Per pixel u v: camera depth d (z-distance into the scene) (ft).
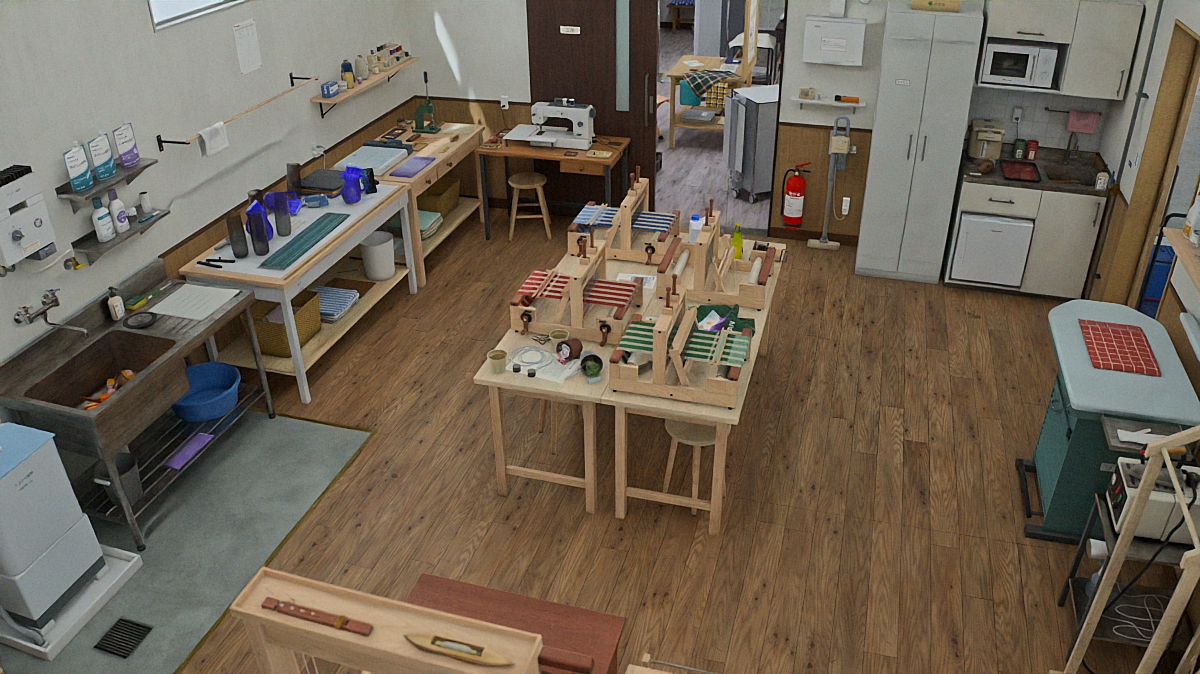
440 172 21.229
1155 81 16.233
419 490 14.911
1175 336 13.840
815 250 22.570
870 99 20.873
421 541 13.868
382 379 17.816
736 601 12.707
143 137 15.035
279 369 16.955
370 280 20.081
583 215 17.268
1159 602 11.562
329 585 7.389
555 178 24.087
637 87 22.216
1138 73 17.372
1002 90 19.866
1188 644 10.934
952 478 14.897
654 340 12.490
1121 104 18.411
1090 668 11.400
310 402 17.155
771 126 24.267
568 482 14.246
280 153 18.888
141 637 12.162
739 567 13.283
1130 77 17.915
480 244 23.168
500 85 23.410
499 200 25.070
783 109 21.596
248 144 17.818
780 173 22.398
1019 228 19.301
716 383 12.539
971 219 19.534
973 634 12.019
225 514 14.408
